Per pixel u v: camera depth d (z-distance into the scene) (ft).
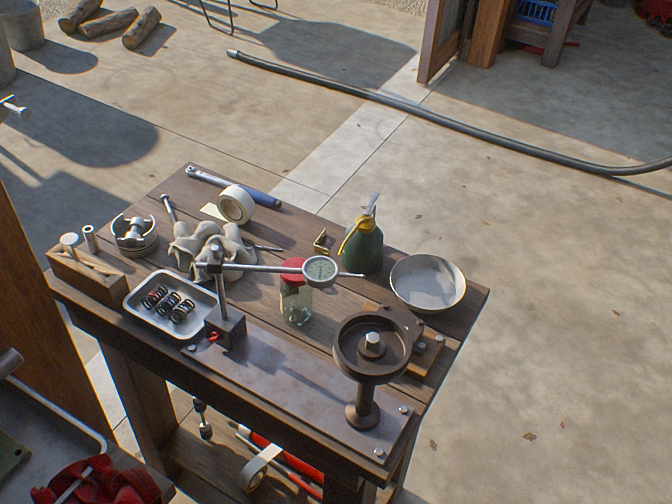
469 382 6.882
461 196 9.231
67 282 4.003
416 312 3.937
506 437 6.415
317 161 9.733
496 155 10.018
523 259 8.314
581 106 11.205
